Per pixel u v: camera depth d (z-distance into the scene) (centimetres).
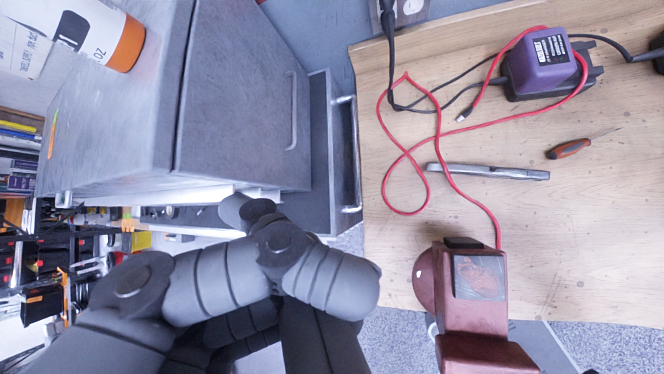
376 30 33.2
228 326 8.0
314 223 44.1
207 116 19.7
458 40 37.3
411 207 41.5
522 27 32.7
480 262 24.3
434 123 41.1
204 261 6.5
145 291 5.3
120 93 18.6
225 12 22.1
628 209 26.5
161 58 15.3
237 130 23.8
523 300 31.8
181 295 5.7
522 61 29.4
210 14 20.0
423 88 41.2
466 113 37.8
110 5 14.2
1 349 233.7
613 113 28.3
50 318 277.0
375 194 44.9
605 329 76.5
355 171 47.1
